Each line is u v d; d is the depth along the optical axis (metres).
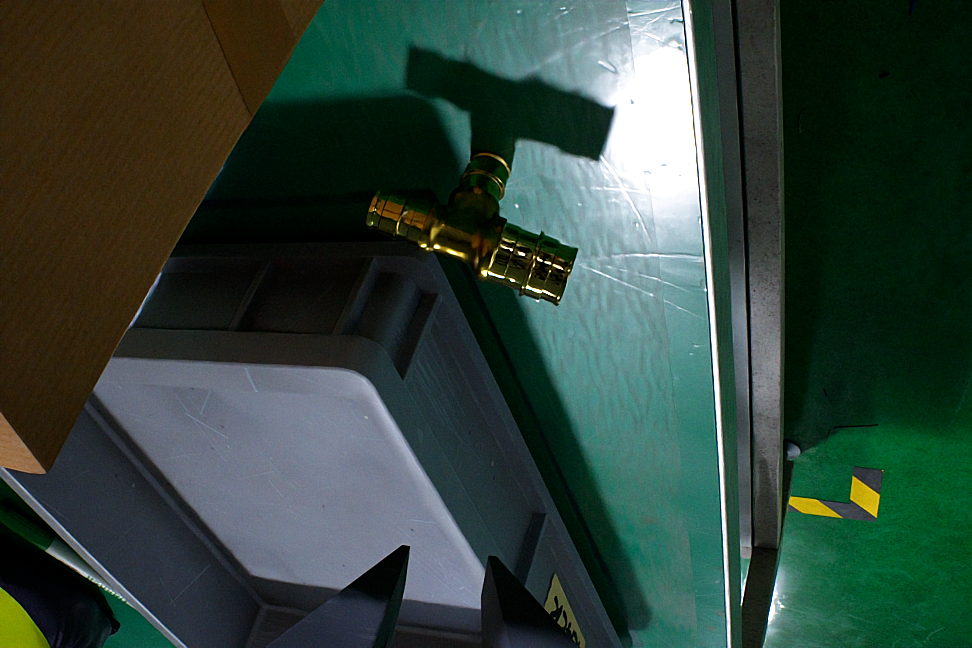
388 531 0.622
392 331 0.422
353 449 0.563
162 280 0.478
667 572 0.584
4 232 0.174
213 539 0.706
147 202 0.210
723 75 1.062
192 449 0.617
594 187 0.391
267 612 0.764
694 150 0.365
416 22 0.358
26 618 0.833
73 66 0.186
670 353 0.447
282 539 0.673
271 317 0.441
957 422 1.649
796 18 1.216
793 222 1.449
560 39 0.347
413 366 0.422
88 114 0.191
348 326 0.417
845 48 1.225
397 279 0.433
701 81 0.348
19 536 0.850
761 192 1.163
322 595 0.723
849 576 2.074
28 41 0.174
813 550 2.039
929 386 1.608
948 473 1.750
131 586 0.648
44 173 0.182
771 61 1.035
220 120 0.230
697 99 0.348
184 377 0.428
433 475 0.436
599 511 0.556
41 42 0.177
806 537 2.012
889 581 2.049
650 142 0.368
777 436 1.473
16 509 0.798
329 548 0.663
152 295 0.474
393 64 0.374
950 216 1.359
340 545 0.655
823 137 1.330
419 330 0.429
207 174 0.228
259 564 0.715
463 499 0.460
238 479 0.628
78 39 0.186
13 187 0.175
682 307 0.425
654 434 0.493
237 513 0.664
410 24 0.359
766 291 1.273
